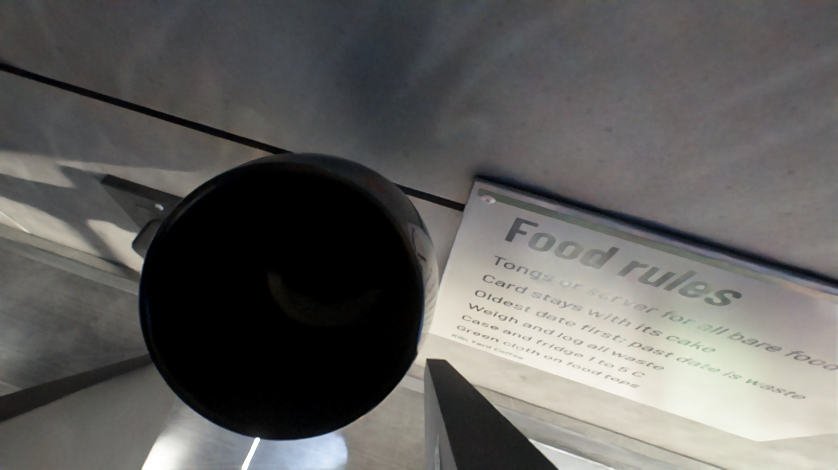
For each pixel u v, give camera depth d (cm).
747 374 22.8
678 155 13.3
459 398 9.5
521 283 22.0
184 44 15.7
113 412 10.1
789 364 20.6
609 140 13.6
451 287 24.9
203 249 14.2
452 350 35.9
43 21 17.0
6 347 45.6
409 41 12.8
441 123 15.1
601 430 41.1
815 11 9.2
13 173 32.5
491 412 8.7
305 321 18.3
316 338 18.0
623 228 16.2
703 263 16.4
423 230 12.6
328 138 17.7
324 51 14.1
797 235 14.5
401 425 45.2
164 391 12.2
